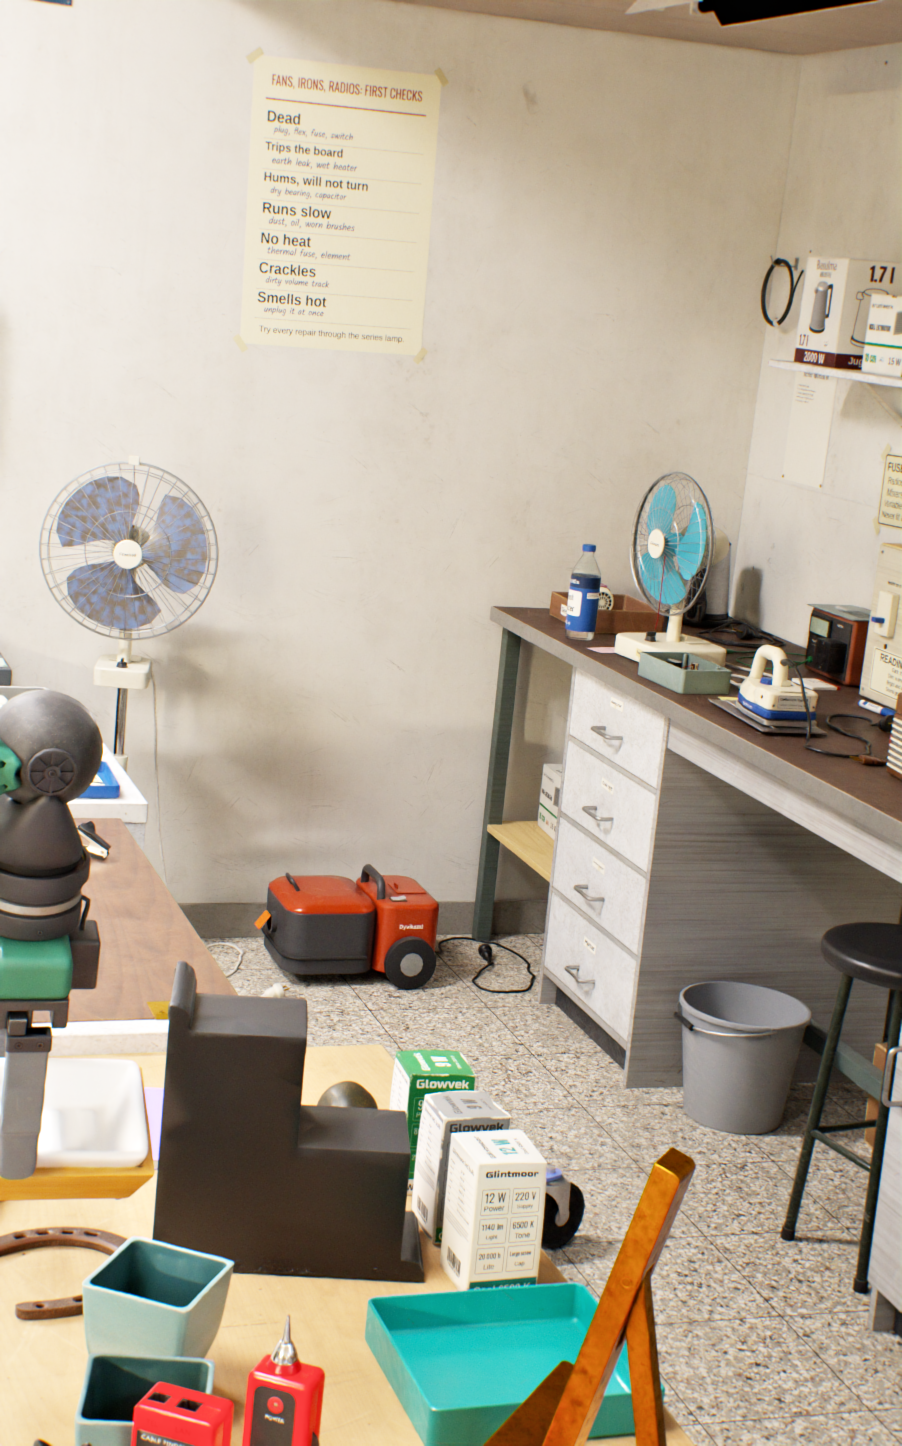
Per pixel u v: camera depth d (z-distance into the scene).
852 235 5.178
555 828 5.469
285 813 5.464
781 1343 3.681
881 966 3.791
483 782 5.620
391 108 5.135
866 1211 3.878
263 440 5.221
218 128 5.019
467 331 5.321
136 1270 1.675
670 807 4.605
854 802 3.763
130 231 5.009
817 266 4.912
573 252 5.362
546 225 5.323
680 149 5.389
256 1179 1.807
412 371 5.300
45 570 5.127
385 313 5.244
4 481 5.049
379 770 5.519
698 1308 3.770
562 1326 1.785
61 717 1.305
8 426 5.023
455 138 5.201
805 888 4.760
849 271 4.777
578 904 4.996
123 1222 1.899
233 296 5.118
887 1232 3.679
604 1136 4.462
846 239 5.204
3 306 4.958
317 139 5.096
